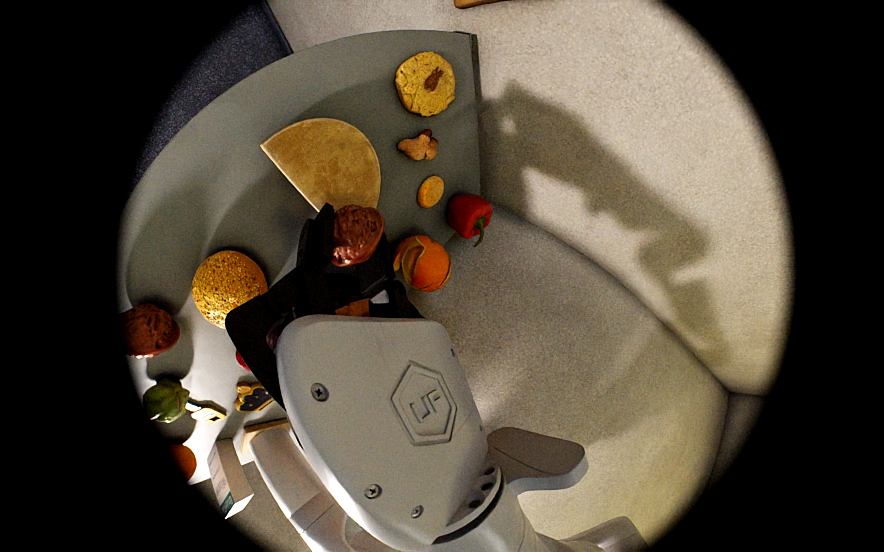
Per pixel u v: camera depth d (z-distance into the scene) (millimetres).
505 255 390
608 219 243
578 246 362
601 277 337
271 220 81
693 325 128
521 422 240
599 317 301
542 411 242
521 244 397
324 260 68
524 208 395
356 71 57
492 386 284
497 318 339
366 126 110
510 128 235
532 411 247
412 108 125
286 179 77
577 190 254
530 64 100
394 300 103
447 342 101
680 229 106
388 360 56
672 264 151
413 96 112
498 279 370
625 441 127
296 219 105
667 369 170
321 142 71
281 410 120
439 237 352
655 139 68
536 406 250
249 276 62
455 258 401
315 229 72
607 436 158
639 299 289
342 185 109
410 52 68
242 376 62
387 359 56
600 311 306
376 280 109
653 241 174
